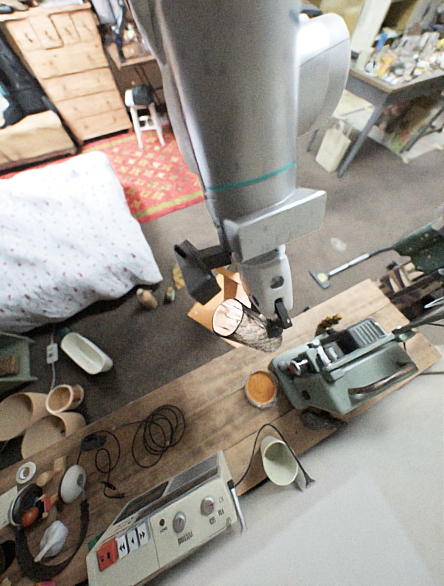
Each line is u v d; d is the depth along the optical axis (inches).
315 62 7.60
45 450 22.36
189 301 61.08
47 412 45.42
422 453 14.70
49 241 52.46
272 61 4.63
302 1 89.06
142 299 53.06
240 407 23.88
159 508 15.22
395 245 40.69
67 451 22.28
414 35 69.90
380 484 14.09
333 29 7.48
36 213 56.73
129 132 104.81
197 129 5.90
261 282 9.41
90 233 52.54
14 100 79.41
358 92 66.97
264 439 21.80
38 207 56.91
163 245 70.93
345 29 7.54
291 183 6.90
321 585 3.83
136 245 51.86
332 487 4.56
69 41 73.20
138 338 56.29
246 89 4.83
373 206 77.64
